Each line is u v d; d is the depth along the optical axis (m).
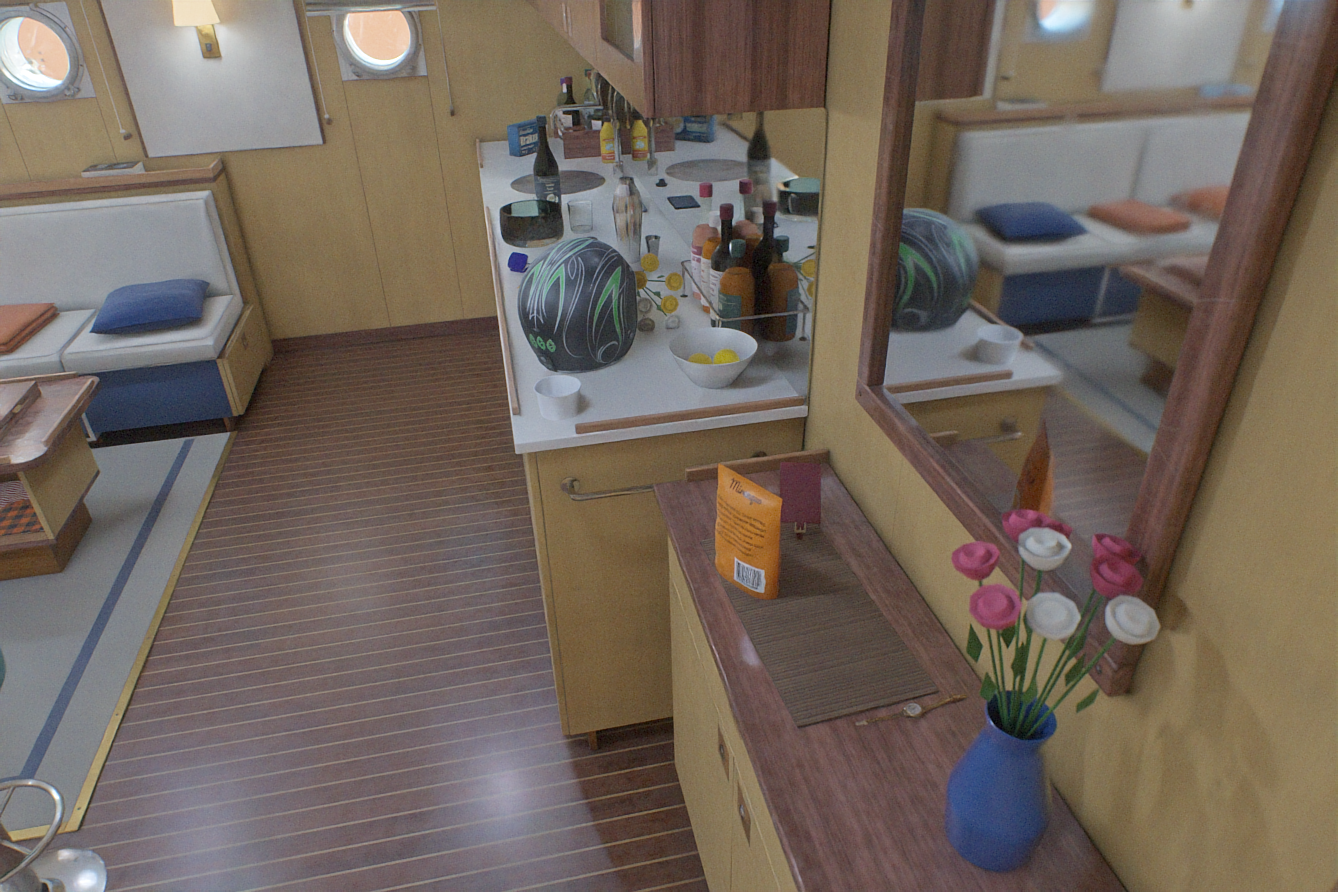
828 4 1.431
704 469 1.670
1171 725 0.865
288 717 2.317
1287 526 0.702
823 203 1.585
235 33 3.589
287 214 3.997
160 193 3.677
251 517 3.108
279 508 3.152
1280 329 0.685
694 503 1.621
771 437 1.839
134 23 3.496
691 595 1.422
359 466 3.383
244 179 3.885
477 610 2.662
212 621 2.646
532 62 3.896
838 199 1.516
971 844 0.974
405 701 2.357
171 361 3.423
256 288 4.128
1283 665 0.722
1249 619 0.752
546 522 1.826
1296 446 0.684
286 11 3.589
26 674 2.462
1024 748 0.902
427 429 3.617
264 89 3.714
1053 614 0.773
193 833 2.023
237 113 3.738
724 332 1.951
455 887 1.897
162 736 2.270
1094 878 0.975
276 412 3.776
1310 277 0.653
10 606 2.715
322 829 2.026
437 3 3.702
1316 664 0.691
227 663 2.493
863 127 1.380
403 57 3.751
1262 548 0.729
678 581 1.675
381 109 3.861
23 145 3.634
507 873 1.923
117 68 3.571
